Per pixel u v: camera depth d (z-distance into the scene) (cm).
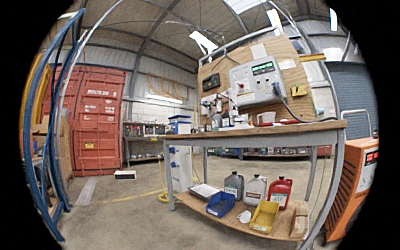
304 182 108.2
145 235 56.2
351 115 92.2
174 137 88.3
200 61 150.7
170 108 468.1
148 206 103.2
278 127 36.9
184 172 138.7
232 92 65.0
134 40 327.8
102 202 83.6
